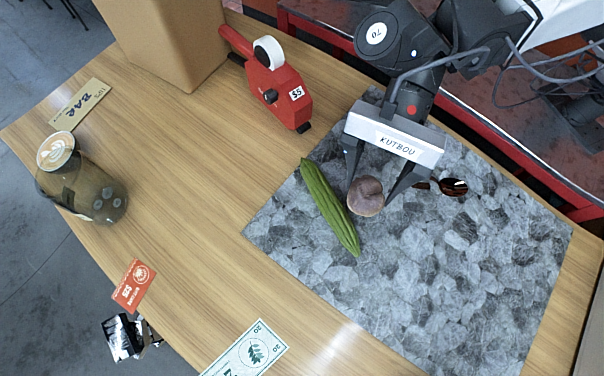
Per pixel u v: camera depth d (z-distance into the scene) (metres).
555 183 0.530
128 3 0.406
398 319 0.434
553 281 0.450
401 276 0.458
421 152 0.241
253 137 0.551
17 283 1.307
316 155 0.534
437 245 0.477
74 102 0.586
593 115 0.510
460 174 0.526
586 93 0.492
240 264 0.466
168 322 0.429
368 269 0.462
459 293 0.447
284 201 0.502
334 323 0.435
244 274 0.461
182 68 0.519
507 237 0.482
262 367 0.409
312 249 0.473
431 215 0.496
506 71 0.607
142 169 0.525
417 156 0.246
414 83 0.294
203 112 0.572
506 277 0.455
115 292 0.441
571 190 0.514
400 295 0.447
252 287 0.454
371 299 0.445
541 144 0.532
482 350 0.411
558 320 0.429
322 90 0.594
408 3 0.229
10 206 1.469
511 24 0.222
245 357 0.414
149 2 0.371
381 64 0.258
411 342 0.420
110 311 1.280
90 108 0.578
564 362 0.405
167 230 0.484
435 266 0.464
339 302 0.444
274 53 0.439
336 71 0.615
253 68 0.501
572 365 0.404
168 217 0.492
